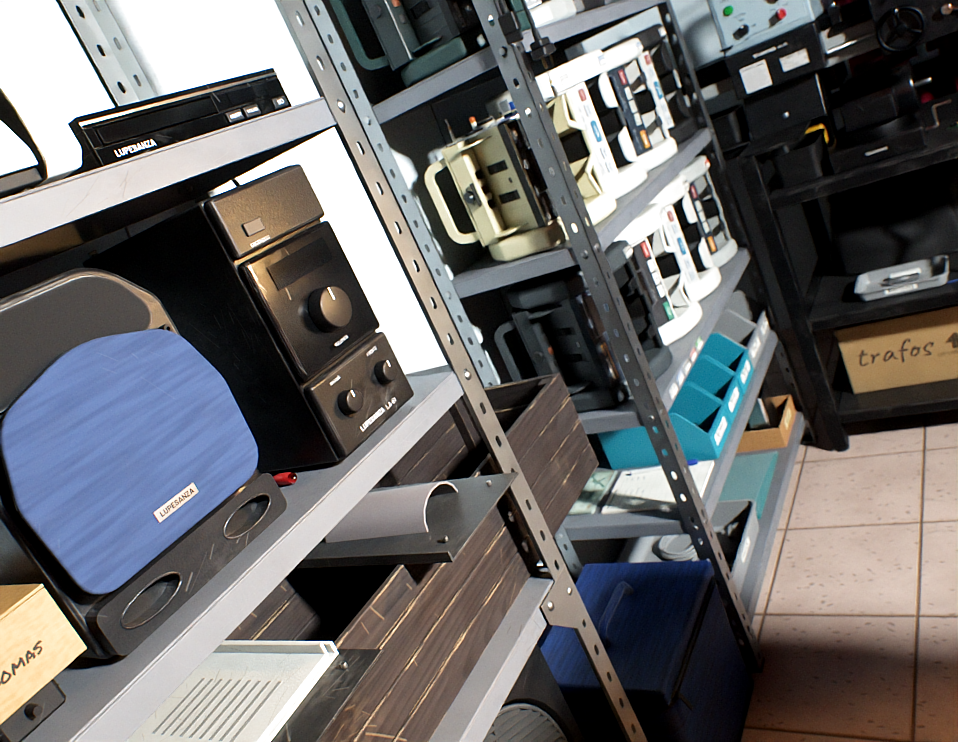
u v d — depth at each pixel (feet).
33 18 3.153
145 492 2.083
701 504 4.836
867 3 5.932
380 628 2.751
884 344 6.697
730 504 5.950
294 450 2.761
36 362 1.967
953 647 4.695
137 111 2.379
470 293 4.821
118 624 1.992
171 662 1.996
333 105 2.858
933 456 6.396
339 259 2.796
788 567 5.923
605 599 4.888
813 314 6.663
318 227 2.744
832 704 4.688
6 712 1.772
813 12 6.042
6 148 1.980
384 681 2.721
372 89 4.803
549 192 4.475
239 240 2.455
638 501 5.243
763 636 5.403
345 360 2.735
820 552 5.925
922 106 6.944
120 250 2.699
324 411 2.609
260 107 2.782
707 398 5.647
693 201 6.315
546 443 3.847
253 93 2.762
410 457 4.115
